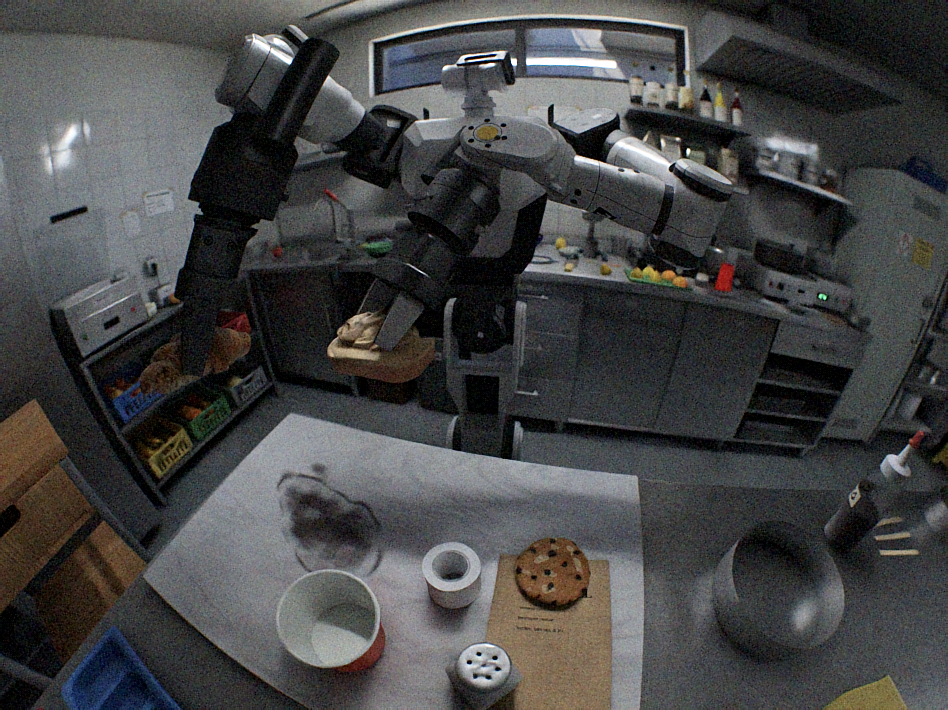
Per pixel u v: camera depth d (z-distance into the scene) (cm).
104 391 114.8
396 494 44.1
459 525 39.9
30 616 37.4
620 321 148.7
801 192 129.9
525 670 23.7
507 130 32.5
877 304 104.8
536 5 124.9
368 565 34.5
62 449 36.6
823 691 13.8
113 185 105.0
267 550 34.4
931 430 110.4
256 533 36.4
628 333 150.2
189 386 187.6
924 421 121.1
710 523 38.0
